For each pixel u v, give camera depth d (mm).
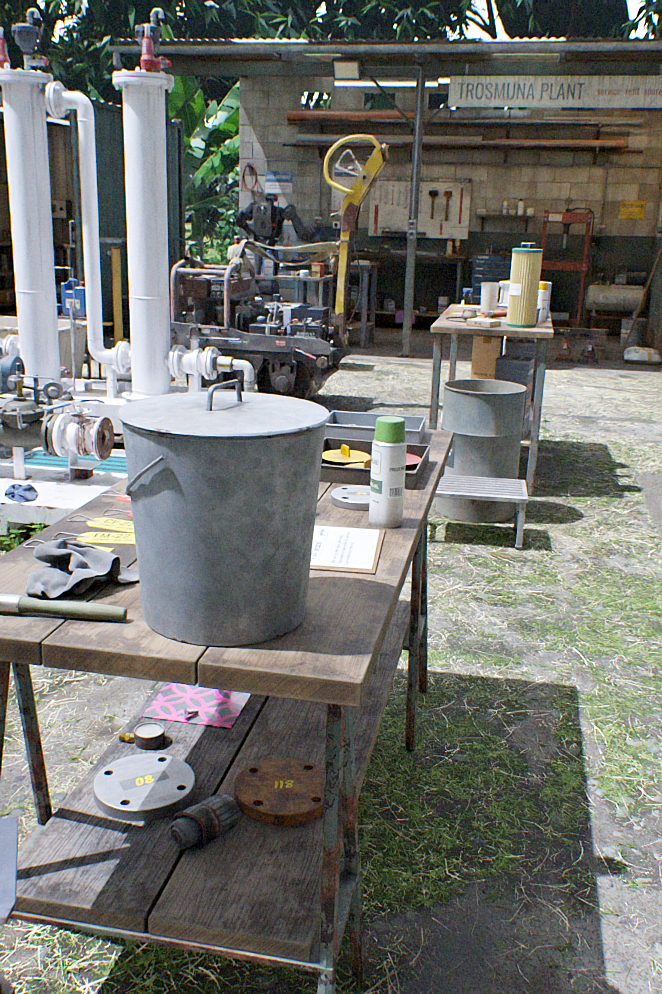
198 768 1912
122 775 1839
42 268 5679
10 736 2594
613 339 11669
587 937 1936
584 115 11469
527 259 4725
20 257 5650
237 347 6823
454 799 2374
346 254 6808
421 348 10386
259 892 1572
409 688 2562
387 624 1464
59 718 2691
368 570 1609
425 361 9467
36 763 1700
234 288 6848
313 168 12266
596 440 6303
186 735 2030
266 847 1683
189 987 1781
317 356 6739
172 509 1258
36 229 5607
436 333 4841
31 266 5655
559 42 8390
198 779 1876
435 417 4962
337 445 2392
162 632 1343
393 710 2789
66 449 4262
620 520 4631
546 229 11575
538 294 5080
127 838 1696
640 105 8637
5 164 12875
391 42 8659
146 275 5527
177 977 1803
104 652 1302
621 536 4396
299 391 6943
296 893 1572
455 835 2237
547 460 5741
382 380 8338
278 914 1525
